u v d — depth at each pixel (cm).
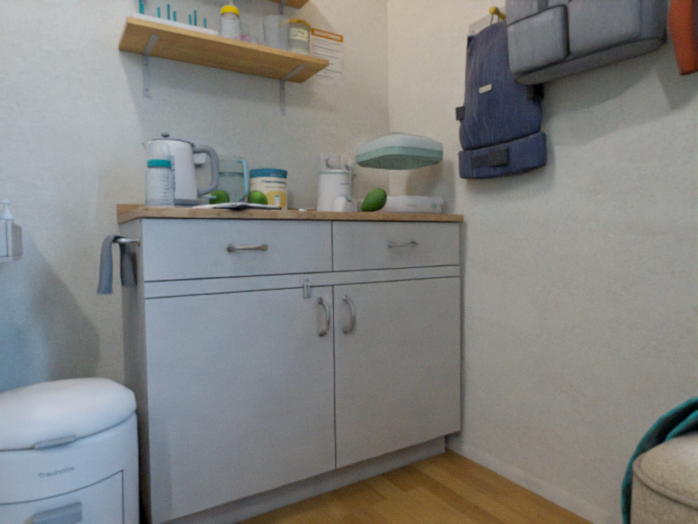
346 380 143.4
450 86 172.1
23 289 136.6
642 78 116.4
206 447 121.3
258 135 173.1
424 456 169.8
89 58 143.8
